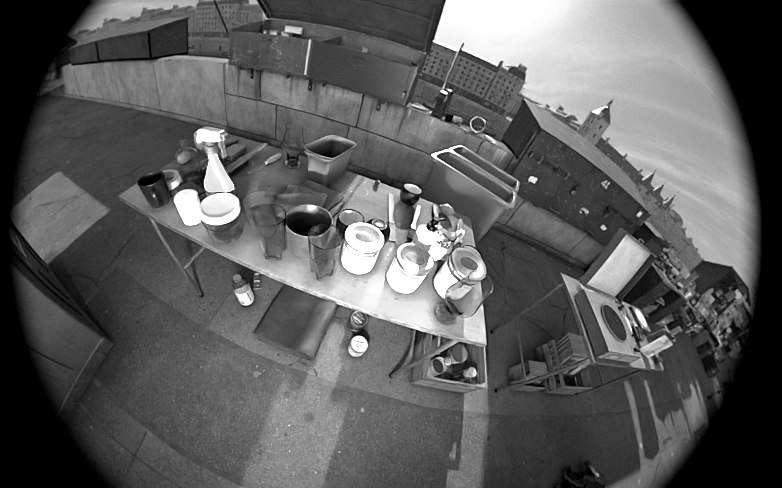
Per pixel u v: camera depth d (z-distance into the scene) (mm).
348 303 506
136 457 369
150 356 692
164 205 506
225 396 740
